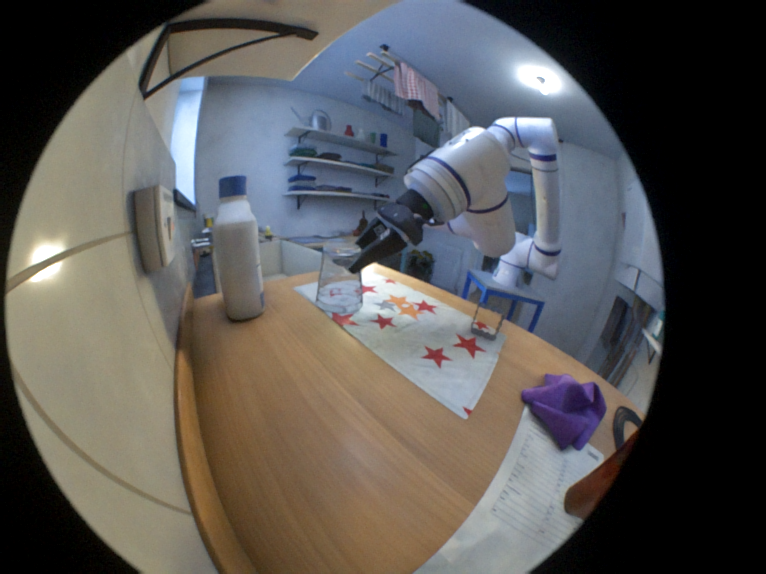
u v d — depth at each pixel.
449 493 0.105
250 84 0.949
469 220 0.282
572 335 1.156
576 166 0.587
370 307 0.424
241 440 0.160
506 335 0.323
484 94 0.708
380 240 0.245
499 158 0.164
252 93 1.021
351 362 0.277
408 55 0.564
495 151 0.160
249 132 1.242
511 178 3.508
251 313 0.365
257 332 0.334
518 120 0.253
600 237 0.635
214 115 0.975
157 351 0.138
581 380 0.160
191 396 0.181
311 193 1.627
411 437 0.169
